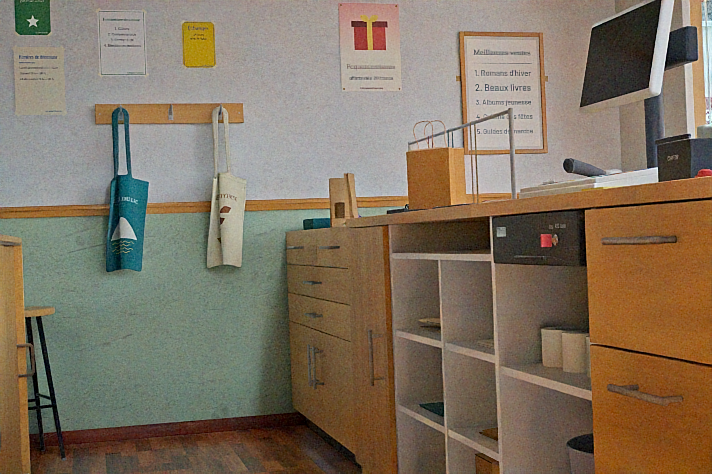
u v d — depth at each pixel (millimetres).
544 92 5125
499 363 2278
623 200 1684
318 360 4173
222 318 4720
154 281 4645
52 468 4048
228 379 4723
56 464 4121
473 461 2646
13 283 3385
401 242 3062
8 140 4496
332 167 4863
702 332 1480
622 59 2076
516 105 5095
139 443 4497
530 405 2296
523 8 5122
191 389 4680
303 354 4463
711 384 1463
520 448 2288
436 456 3079
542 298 2307
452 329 2637
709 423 1471
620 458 1724
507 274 2286
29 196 4515
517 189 5099
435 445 3079
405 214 2834
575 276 2328
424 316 3076
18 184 4504
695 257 1490
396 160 4943
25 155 4513
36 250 4518
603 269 1758
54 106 4543
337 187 4199
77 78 4574
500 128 5071
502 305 2282
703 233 1469
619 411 1722
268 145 4787
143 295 4632
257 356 4758
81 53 4580
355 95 4896
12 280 3345
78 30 4578
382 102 4930
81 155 4573
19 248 3455
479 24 5062
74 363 4552
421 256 2788
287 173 4808
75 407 4550
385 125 4932
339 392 3839
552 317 2312
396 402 3054
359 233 3318
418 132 4973
